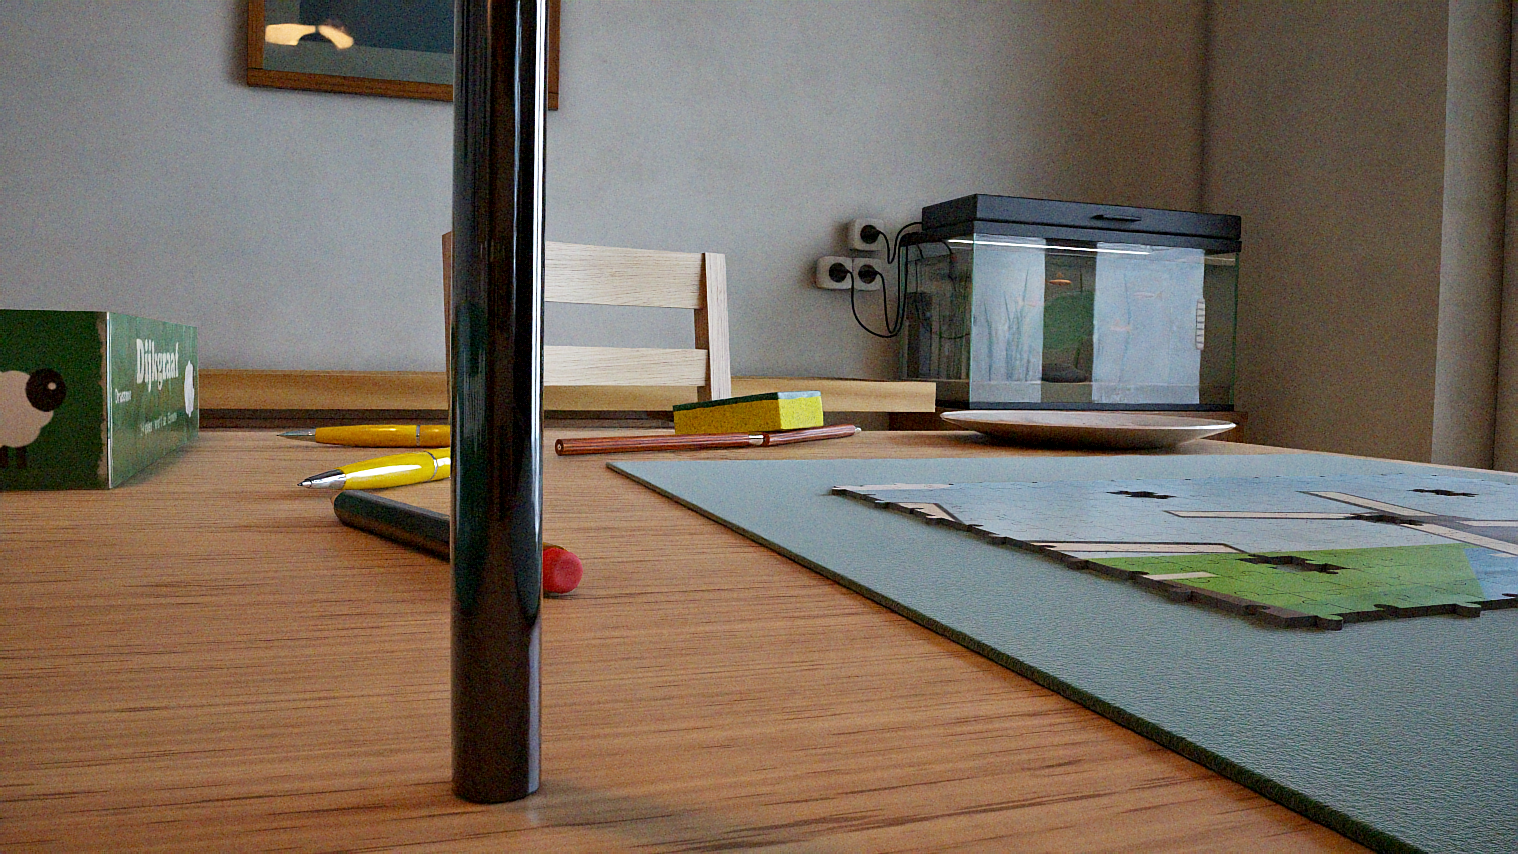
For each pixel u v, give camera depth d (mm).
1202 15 2559
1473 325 2022
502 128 128
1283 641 209
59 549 289
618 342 2167
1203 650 201
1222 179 2521
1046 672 186
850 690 182
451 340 132
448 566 281
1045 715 171
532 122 130
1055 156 2454
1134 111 2514
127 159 1872
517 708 133
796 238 2271
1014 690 184
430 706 169
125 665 185
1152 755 153
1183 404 2200
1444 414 2010
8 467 401
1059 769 148
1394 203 2079
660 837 124
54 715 158
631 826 127
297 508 377
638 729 161
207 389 1549
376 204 2009
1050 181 2454
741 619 231
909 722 166
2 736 149
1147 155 2532
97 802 128
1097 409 2135
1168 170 2553
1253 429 2433
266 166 1945
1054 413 879
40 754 143
